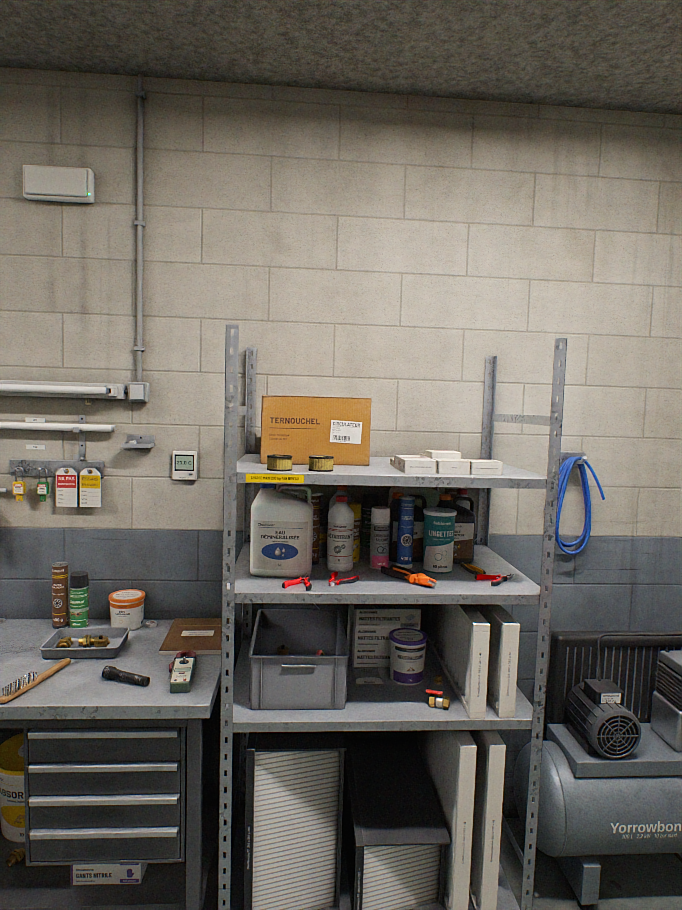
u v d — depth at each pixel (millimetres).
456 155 2173
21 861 1875
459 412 2253
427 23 1740
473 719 1705
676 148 2230
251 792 1680
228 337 1560
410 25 1751
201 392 2176
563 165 2205
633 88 2050
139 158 2071
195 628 2114
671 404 2312
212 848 1958
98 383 2103
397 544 1932
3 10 1735
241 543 2233
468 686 1760
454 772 1827
